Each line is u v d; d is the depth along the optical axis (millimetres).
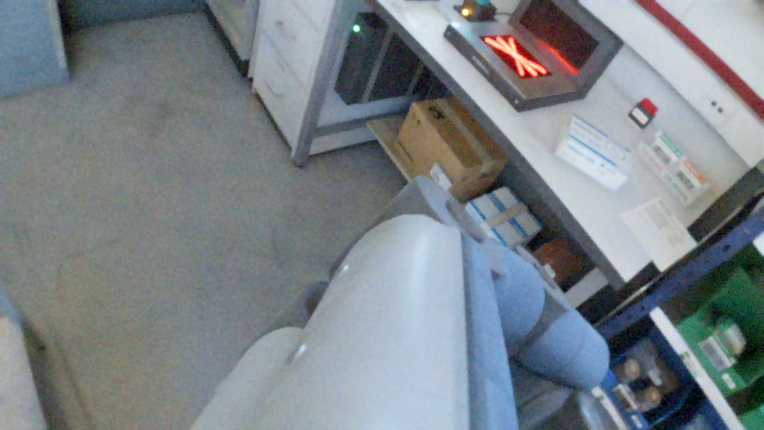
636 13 1137
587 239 844
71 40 1998
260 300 1535
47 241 1401
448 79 1029
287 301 1564
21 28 1507
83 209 1516
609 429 79
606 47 1015
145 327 1355
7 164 1509
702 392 1100
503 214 1612
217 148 1867
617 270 807
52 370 1179
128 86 1927
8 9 1416
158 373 1287
